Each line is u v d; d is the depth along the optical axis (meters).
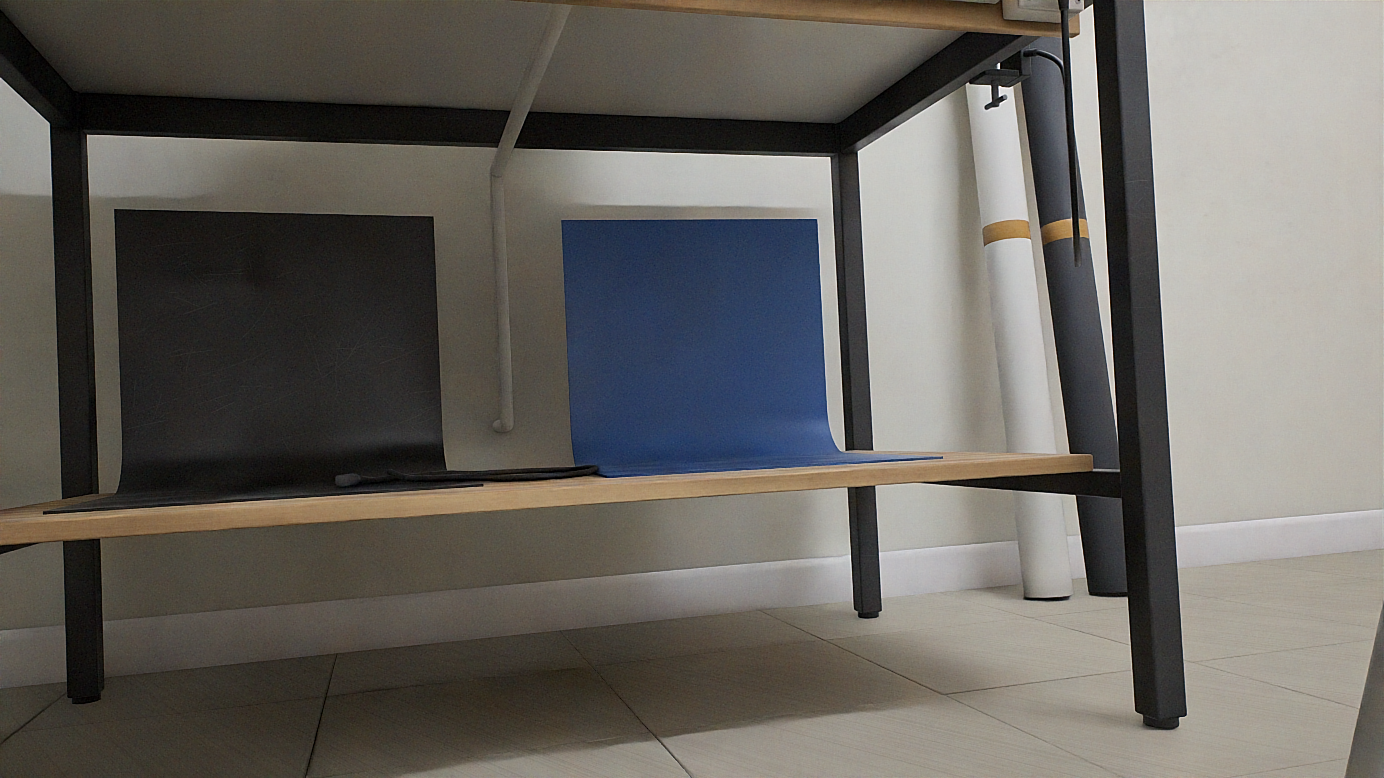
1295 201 1.955
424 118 1.358
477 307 1.527
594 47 1.180
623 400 1.321
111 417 1.388
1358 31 2.013
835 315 1.686
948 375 1.738
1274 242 1.938
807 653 1.296
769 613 1.582
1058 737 0.919
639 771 0.878
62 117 1.200
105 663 1.362
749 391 1.356
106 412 1.386
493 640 1.476
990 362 1.762
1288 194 1.951
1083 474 1.014
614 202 1.591
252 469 1.164
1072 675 1.128
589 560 1.558
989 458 1.005
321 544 1.454
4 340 1.357
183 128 1.278
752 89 1.354
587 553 1.557
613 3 0.816
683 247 1.345
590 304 1.317
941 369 1.735
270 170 1.455
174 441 1.154
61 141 1.237
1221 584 1.653
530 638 1.477
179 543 1.404
